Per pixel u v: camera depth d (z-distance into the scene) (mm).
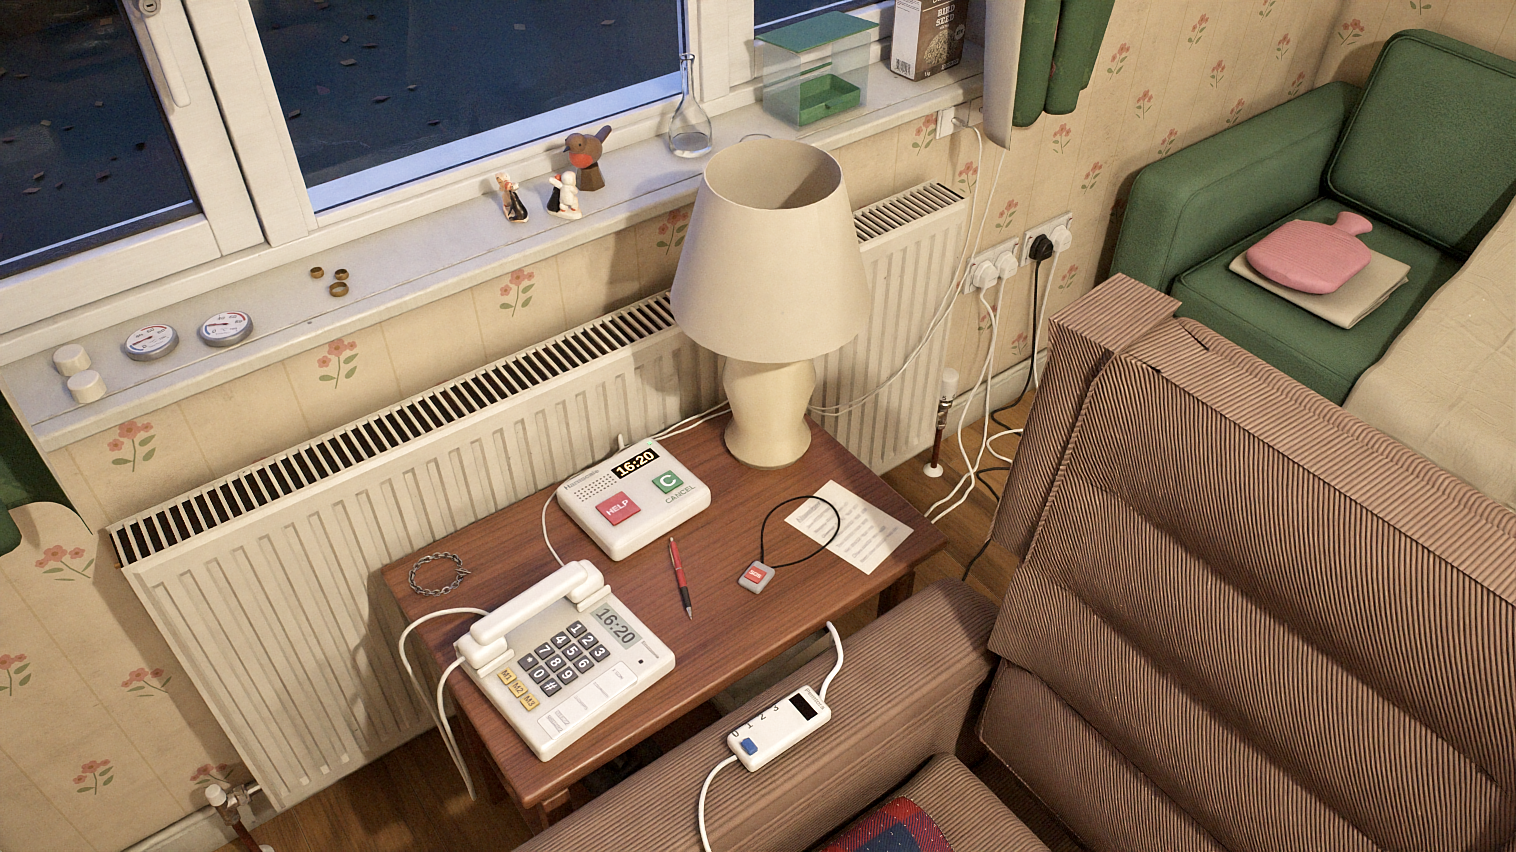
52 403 1215
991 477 2393
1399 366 1973
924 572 2192
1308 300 2132
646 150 1651
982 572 2192
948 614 1356
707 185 1271
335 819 1788
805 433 1579
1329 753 945
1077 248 2411
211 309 1349
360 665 1561
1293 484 909
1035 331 2429
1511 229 2038
